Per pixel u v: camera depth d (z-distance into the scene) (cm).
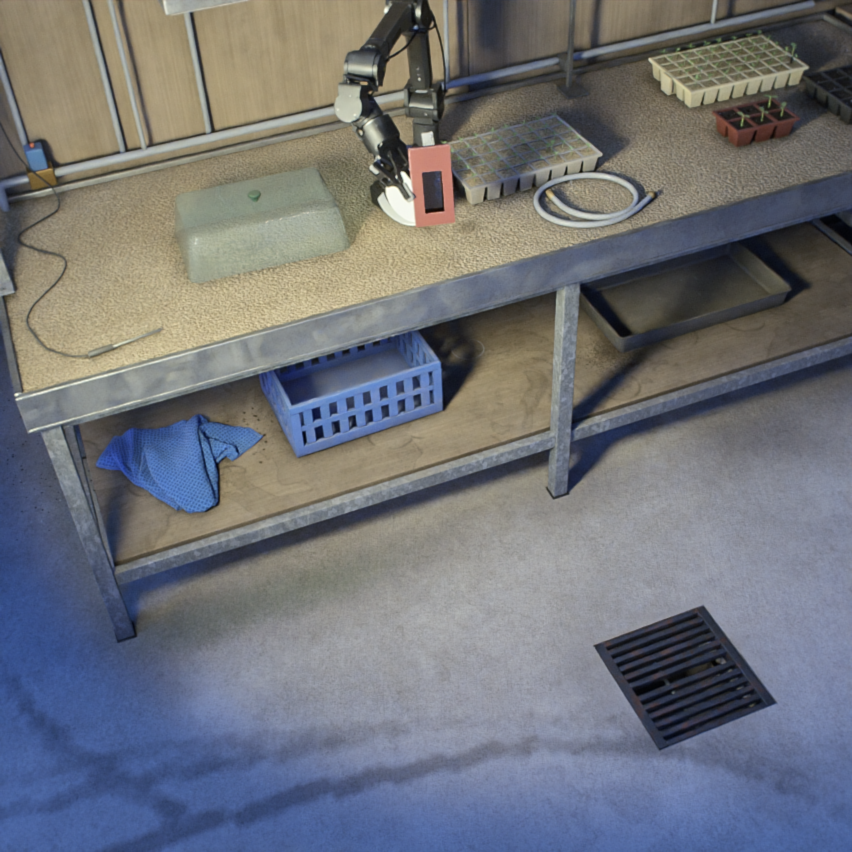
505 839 226.5
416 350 291.9
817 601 267.1
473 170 258.6
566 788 234.2
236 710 251.9
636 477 300.3
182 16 259.1
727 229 253.5
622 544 283.0
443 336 313.5
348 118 219.4
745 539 282.5
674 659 256.8
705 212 248.1
